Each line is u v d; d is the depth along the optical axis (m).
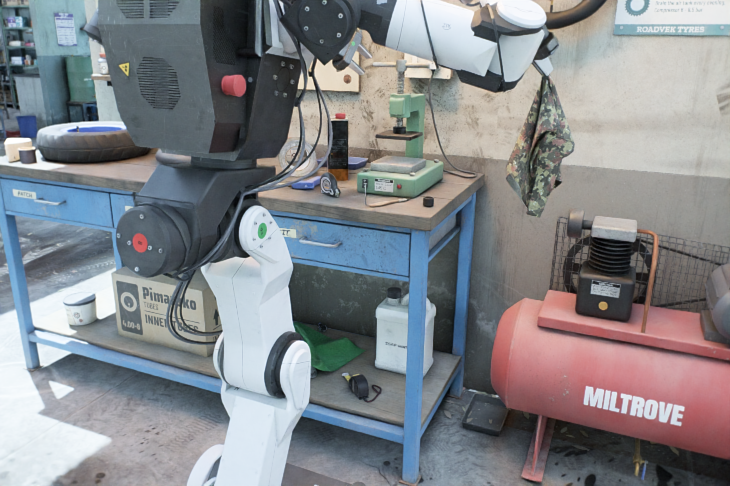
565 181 1.992
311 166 1.997
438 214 1.616
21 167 2.118
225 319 1.246
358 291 2.433
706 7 1.702
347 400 1.955
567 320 1.743
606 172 1.934
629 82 1.836
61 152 2.148
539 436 1.877
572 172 1.975
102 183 1.984
